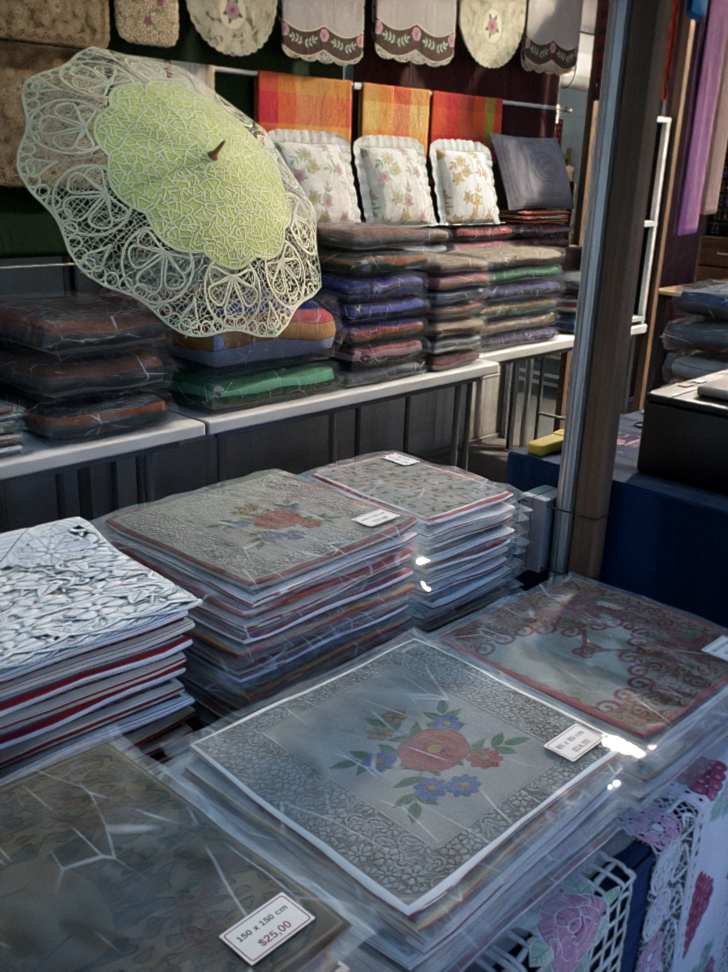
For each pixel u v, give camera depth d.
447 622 1.422
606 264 1.366
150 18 2.768
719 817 1.131
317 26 3.211
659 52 1.264
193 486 3.772
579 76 4.785
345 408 2.973
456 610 1.450
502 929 0.856
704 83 1.653
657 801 1.073
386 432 4.546
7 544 1.129
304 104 3.321
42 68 2.634
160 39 2.807
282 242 2.630
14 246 2.753
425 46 3.603
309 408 2.803
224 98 3.138
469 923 0.803
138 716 1.043
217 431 2.572
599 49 4.288
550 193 4.144
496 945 0.864
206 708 1.188
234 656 1.099
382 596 1.257
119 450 2.360
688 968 1.204
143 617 1.001
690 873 1.099
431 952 0.767
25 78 2.606
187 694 1.096
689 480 1.491
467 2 3.706
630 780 1.053
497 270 3.589
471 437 5.063
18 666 0.900
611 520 1.527
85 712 0.990
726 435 1.432
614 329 1.379
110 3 2.775
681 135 5.781
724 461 1.443
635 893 0.992
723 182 5.188
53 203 2.279
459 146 3.828
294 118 3.304
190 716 1.093
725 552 1.400
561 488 1.506
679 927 1.119
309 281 2.740
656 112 1.297
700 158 1.753
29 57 2.600
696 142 1.687
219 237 2.453
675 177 5.859
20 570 1.096
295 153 3.167
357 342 3.013
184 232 2.393
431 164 3.779
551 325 4.131
